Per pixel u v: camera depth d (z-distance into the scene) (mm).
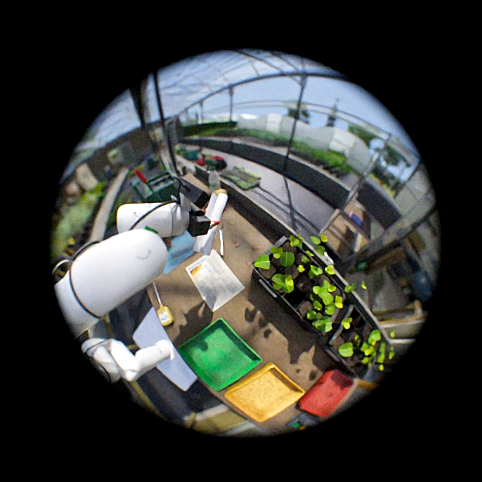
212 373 238
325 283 314
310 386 187
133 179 3154
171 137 6377
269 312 390
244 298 419
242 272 477
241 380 230
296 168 2715
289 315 382
